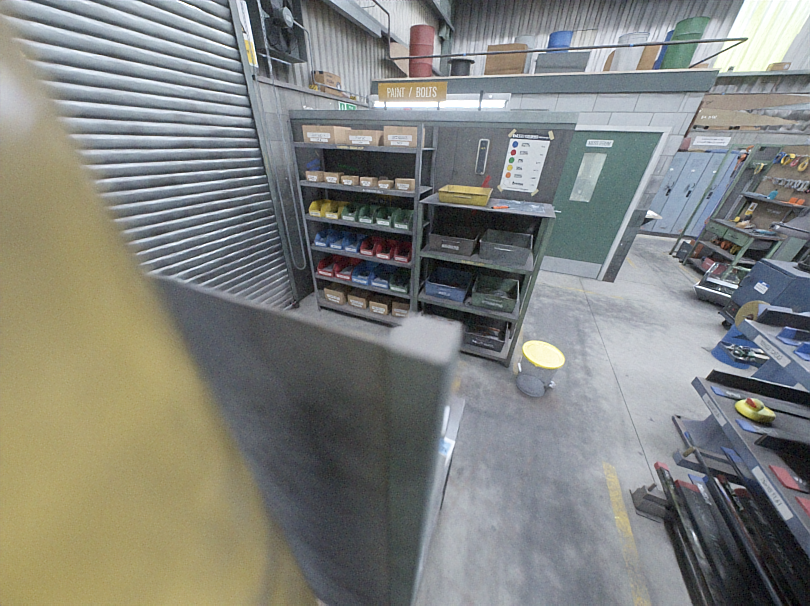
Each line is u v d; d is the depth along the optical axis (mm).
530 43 3630
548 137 2064
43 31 1283
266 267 2801
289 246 3126
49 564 55
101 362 67
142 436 77
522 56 3520
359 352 217
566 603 1265
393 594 518
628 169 3600
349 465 324
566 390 2371
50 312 57
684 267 4993
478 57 6856
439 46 6515
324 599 866
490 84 3687
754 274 2981
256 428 379
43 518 54
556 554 1416
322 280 3669
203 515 102
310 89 2896
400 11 4608
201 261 2184
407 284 2809
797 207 3485
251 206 2492
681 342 3027
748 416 1159
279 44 2500
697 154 5796
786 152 3922
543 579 1332
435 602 1253
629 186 3679
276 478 453
